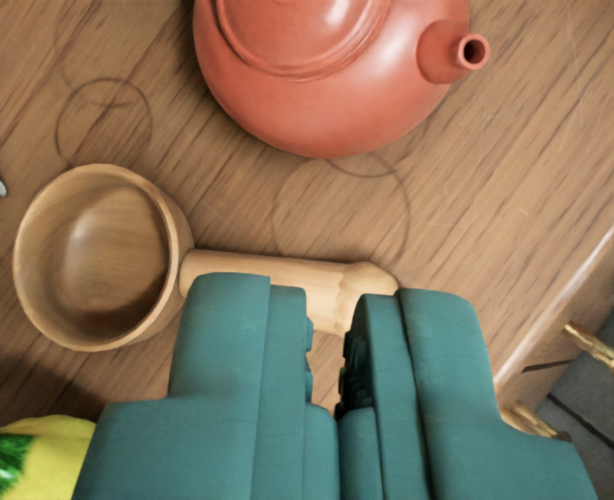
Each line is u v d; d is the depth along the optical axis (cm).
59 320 31.5
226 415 6.5
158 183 32.9
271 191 31.5
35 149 34.6
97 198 32.5
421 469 6.3
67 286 32.8
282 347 7.6
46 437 29.1
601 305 72.3
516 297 28.6
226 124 32.3
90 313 32.5
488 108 29.4
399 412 6.9
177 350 7.7
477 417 6.8
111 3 34.2
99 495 5.7
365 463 6.4
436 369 7.4
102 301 32.7
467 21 26.6
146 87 33.4
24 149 34.8
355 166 30.7
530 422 63.6
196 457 6.1
